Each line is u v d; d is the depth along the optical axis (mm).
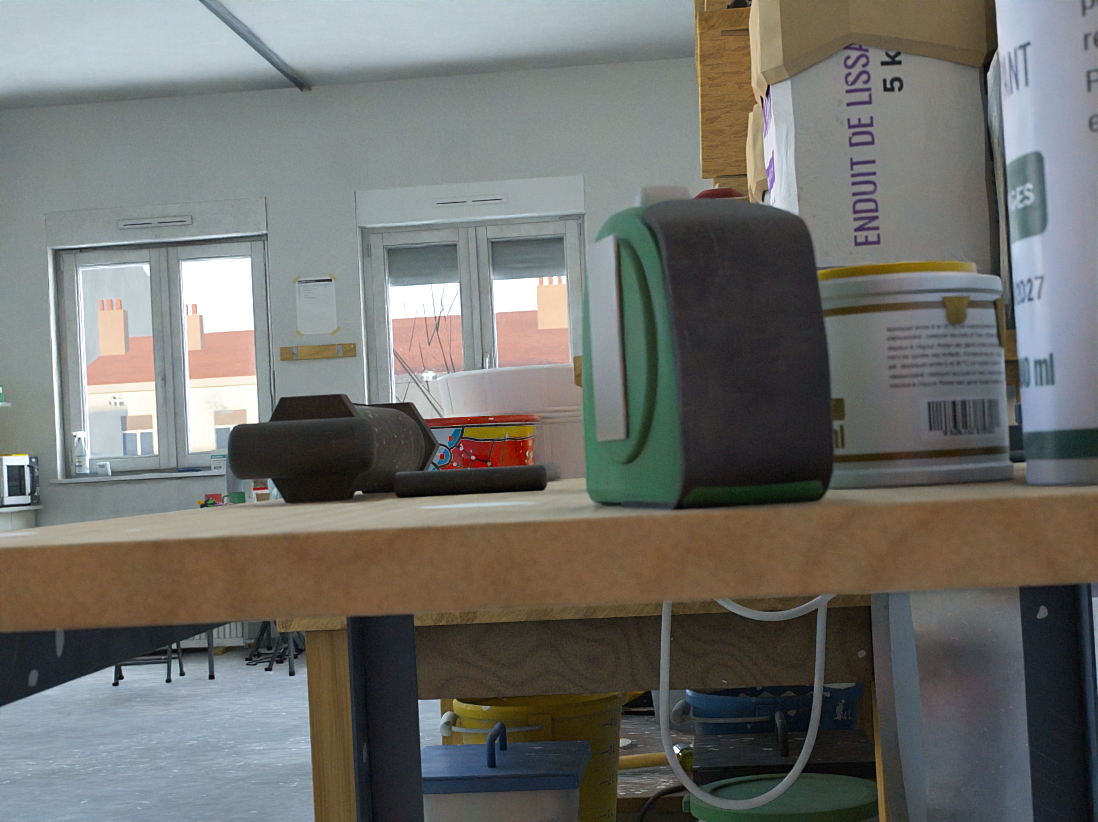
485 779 1728
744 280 353
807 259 358
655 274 356
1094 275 366
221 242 8895
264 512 529
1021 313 389
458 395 1726
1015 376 983
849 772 1693
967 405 436
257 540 345
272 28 7577
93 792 4937
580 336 8681
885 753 1307
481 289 8736
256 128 8785
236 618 345
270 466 641
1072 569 329
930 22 1009
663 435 354
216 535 350
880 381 435
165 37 7633
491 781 1727
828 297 441
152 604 347
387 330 8785
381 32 7750
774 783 1641
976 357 439
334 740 1485
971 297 439
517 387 1682
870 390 436
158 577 347
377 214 8701
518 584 340
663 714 1407
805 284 357
